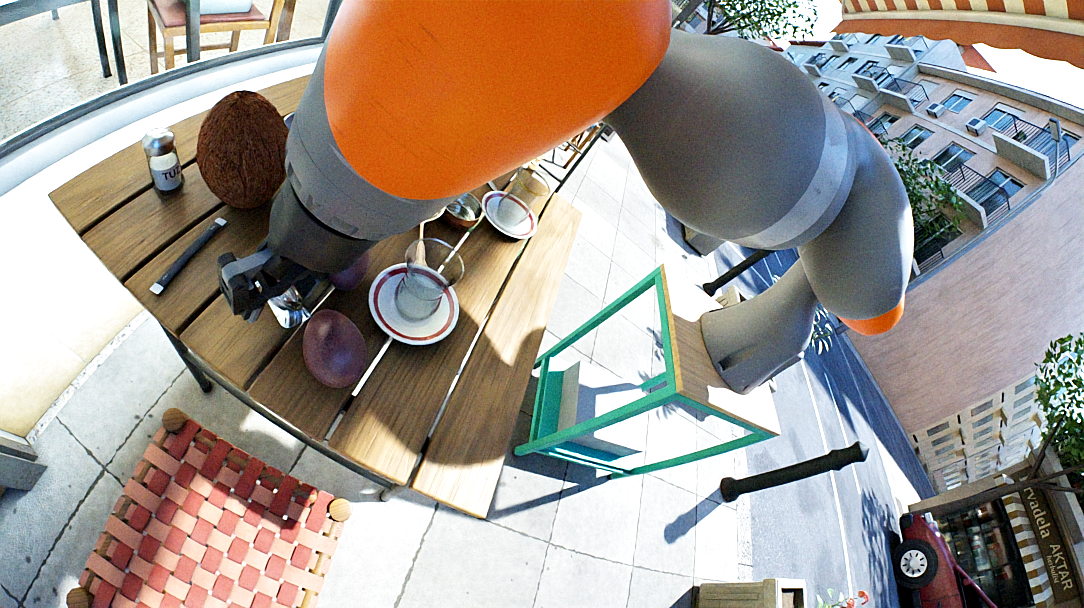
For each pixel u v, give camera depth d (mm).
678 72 171
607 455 1078
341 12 89
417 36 82
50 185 188
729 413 657
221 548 258
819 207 172
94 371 377
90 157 251
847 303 268
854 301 261
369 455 258
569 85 103
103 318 396
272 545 306
